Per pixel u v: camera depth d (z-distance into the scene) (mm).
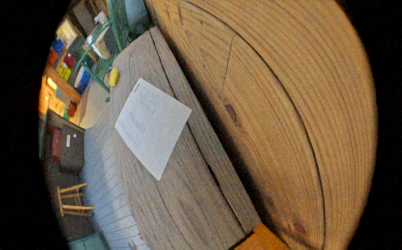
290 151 98
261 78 103
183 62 447
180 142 279
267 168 171
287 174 115
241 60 119
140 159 261
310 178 69
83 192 457
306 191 78
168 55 369
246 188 397
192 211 230
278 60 69
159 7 341
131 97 317
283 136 104
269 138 135
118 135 278
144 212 218
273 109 105
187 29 215
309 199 71
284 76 71
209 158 269
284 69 68
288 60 59
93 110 806
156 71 346
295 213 107
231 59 137
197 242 203
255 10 59
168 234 205
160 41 404
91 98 870
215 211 231
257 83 113
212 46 163
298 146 83
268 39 67
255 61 99
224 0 78
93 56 494
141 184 242
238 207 233
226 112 260
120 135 278
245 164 287
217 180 255
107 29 375
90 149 658
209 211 231
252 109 148
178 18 223
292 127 85
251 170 259
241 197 241
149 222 211
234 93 178
